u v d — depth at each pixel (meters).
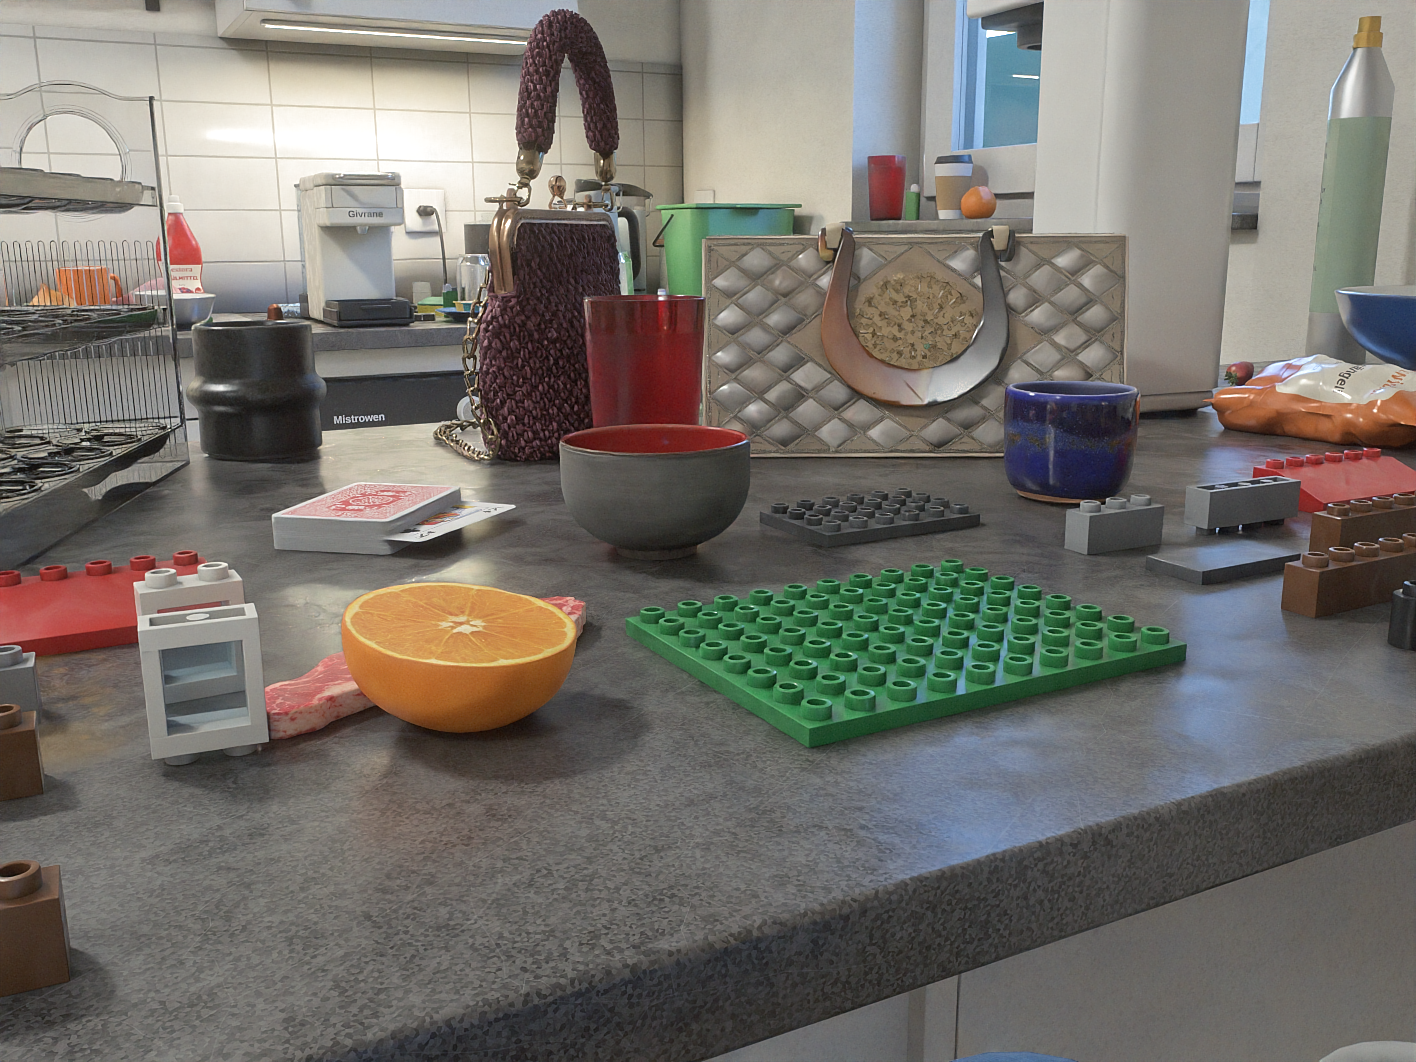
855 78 2.295
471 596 0.419
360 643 0.369
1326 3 1.463
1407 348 1.060
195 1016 0.249
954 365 0.842
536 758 0.370
